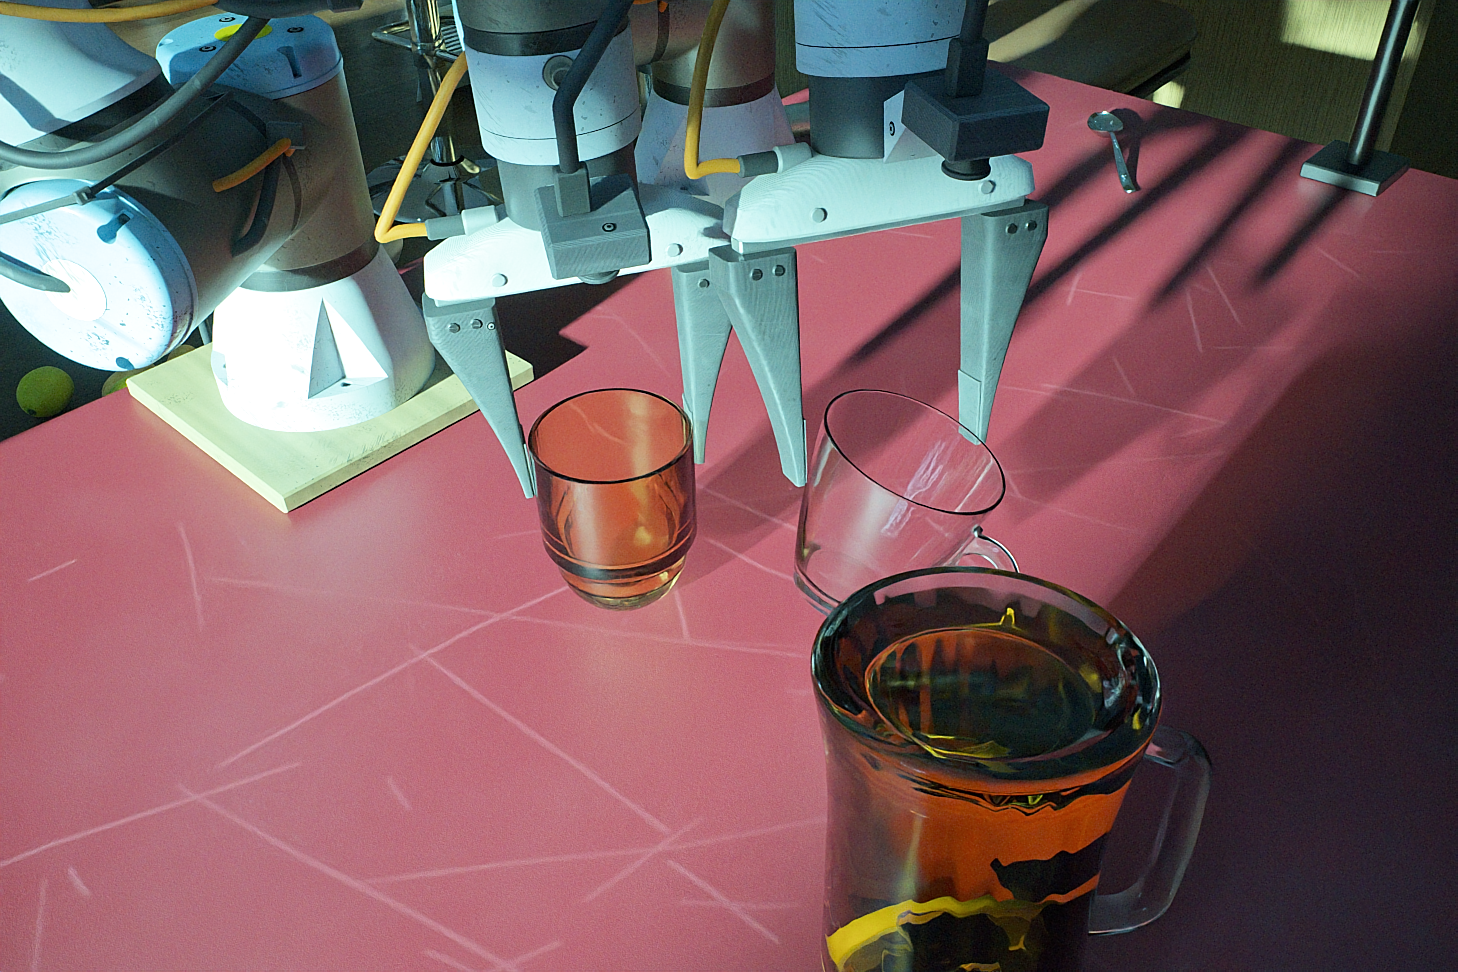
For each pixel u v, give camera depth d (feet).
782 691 1.892
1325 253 2.922
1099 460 2.323
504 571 2.121
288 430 2.385
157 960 1.567
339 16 11.975
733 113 2.928
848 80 1.510
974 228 1.708
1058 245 2.987
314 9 1.565
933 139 1.372
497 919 1.599
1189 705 1.852
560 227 1.442
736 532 2.186
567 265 1.444
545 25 1.463
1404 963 1.524
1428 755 1.770
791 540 2.166
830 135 1.556
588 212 1.459
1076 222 3.078
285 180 2.044
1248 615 1.996
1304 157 3.338
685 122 2.948
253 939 1.586
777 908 1.602
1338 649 1.934
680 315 1.816
